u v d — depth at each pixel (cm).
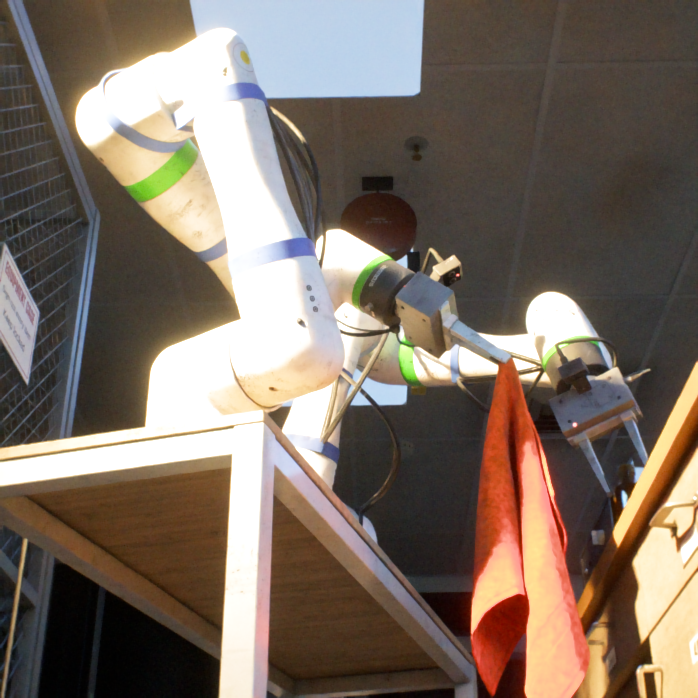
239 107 153.0
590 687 195.9
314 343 149.2
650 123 340.9
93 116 162.1
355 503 597.4
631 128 342.8
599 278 413.8
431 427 520.1
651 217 381.8
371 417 510.8
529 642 149.2
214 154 153.6
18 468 136.2
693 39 311.3
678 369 473.9
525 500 159.6
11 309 224.3
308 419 208.0
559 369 183.3
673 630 141.0
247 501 124.4
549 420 512.6
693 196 372.0
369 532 216.8
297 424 207.9
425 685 222.6
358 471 562.5
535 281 415.3
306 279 150.8
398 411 505.8
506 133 344.4
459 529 632.4
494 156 353.7
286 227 152.1
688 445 132.6
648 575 153.5
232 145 152.5
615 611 174.8
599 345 195.6
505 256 401.2
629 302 428.2
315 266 153.3
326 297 153.1
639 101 332.6
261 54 304.2
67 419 261.9
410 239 348.4
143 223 382.8
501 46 313.0
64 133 263.6
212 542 162.5
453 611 693.4
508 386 174.8
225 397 154.2
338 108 333.7
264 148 153.9
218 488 145.5
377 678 226.0
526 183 364.9
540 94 329.7
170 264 403.4
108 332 444.6
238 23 294.5
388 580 171.4
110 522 155.5
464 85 326.3
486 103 332.9
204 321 438.0
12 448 137.7
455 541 648.8
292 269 150.2
